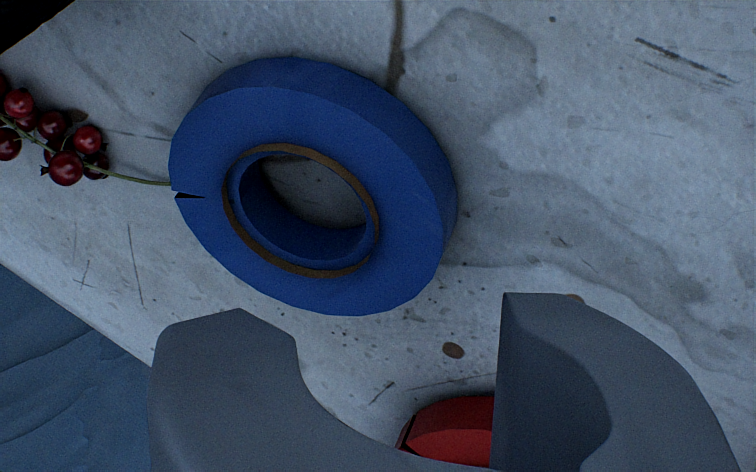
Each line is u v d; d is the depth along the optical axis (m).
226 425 0.185
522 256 0.311
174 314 0.375
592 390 0.201
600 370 0.203
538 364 0.221
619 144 0.278
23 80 0.331
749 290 0.292
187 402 0.193
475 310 0.329
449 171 0.294
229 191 0.308
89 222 0.360
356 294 0.317
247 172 0.309
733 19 0.248
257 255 0.320
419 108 0.291
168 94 0.316
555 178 0.291
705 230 0.285
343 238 0.317
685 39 0.255
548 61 0.270
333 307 0.323
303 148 0.289
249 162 0.299
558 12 0.261
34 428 0.562
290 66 0.286
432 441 0.346
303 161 0.315
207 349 0.217
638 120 0.272
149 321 0.381
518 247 0.309
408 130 0.285
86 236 0.365
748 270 0.289
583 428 0.206
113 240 0.362
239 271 0.327
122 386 0.596
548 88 0.275
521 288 0.318
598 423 0.197
